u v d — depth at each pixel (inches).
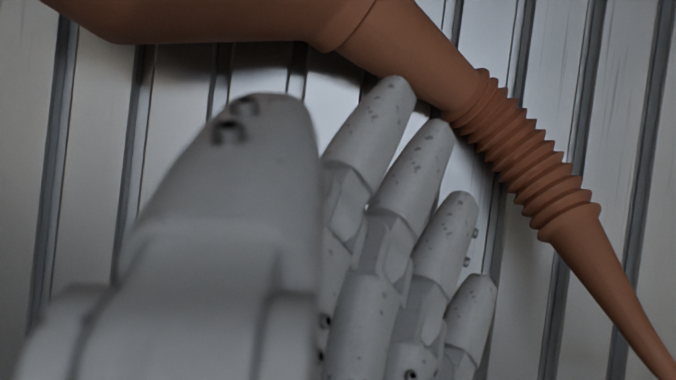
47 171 11.71
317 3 8.94
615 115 12.45
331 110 11.98
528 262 12.43
